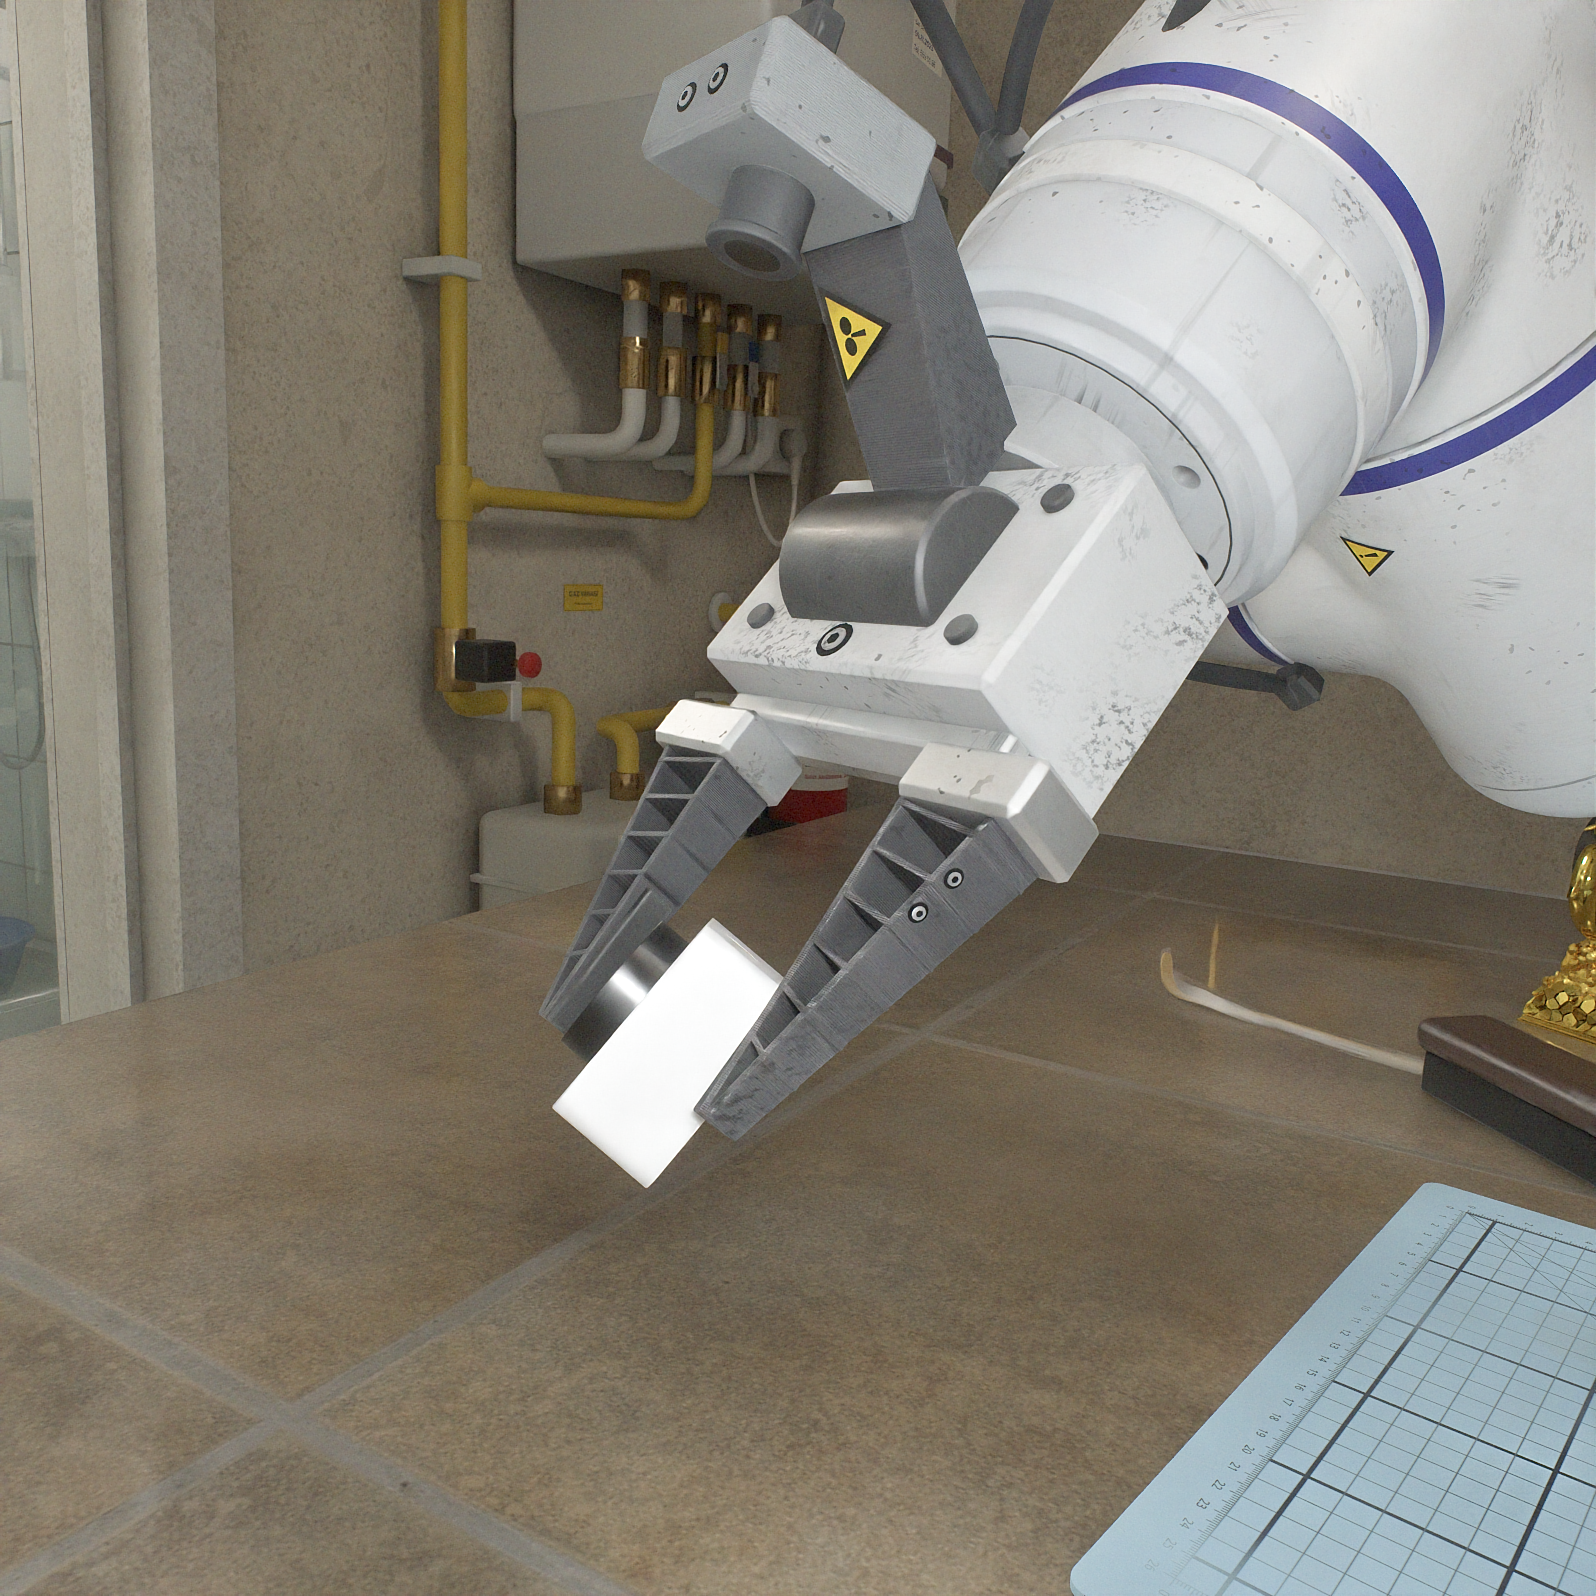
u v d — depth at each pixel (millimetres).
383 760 1302
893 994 220
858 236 241
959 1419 389
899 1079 643
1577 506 316
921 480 256
